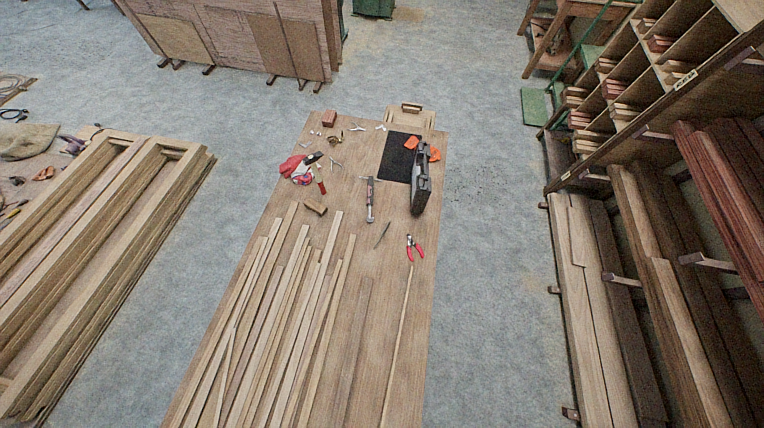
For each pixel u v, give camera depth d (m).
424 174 1.098
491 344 1.744
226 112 2.737
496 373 1.665
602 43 2.660
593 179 1.812
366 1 3.459
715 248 1.447
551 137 2.487
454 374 1.656
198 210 2.172
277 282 1.118
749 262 1.025
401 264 1.181
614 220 2.134
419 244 1.230
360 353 1.006
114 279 1.735
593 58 2.437
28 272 1.692
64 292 1.793
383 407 0.927
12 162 2.311
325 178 1.400
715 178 1.191
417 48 3.399
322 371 0.974
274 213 1.289
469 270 1.985
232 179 2.331
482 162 2.502
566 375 1.671
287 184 1.375
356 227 1.264
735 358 1.183
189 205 2.192
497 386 1.632
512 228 2.168
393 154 1.489
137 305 1.805
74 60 3.075
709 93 1.315
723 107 1.364
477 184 2.375
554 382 1.651
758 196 1.123
